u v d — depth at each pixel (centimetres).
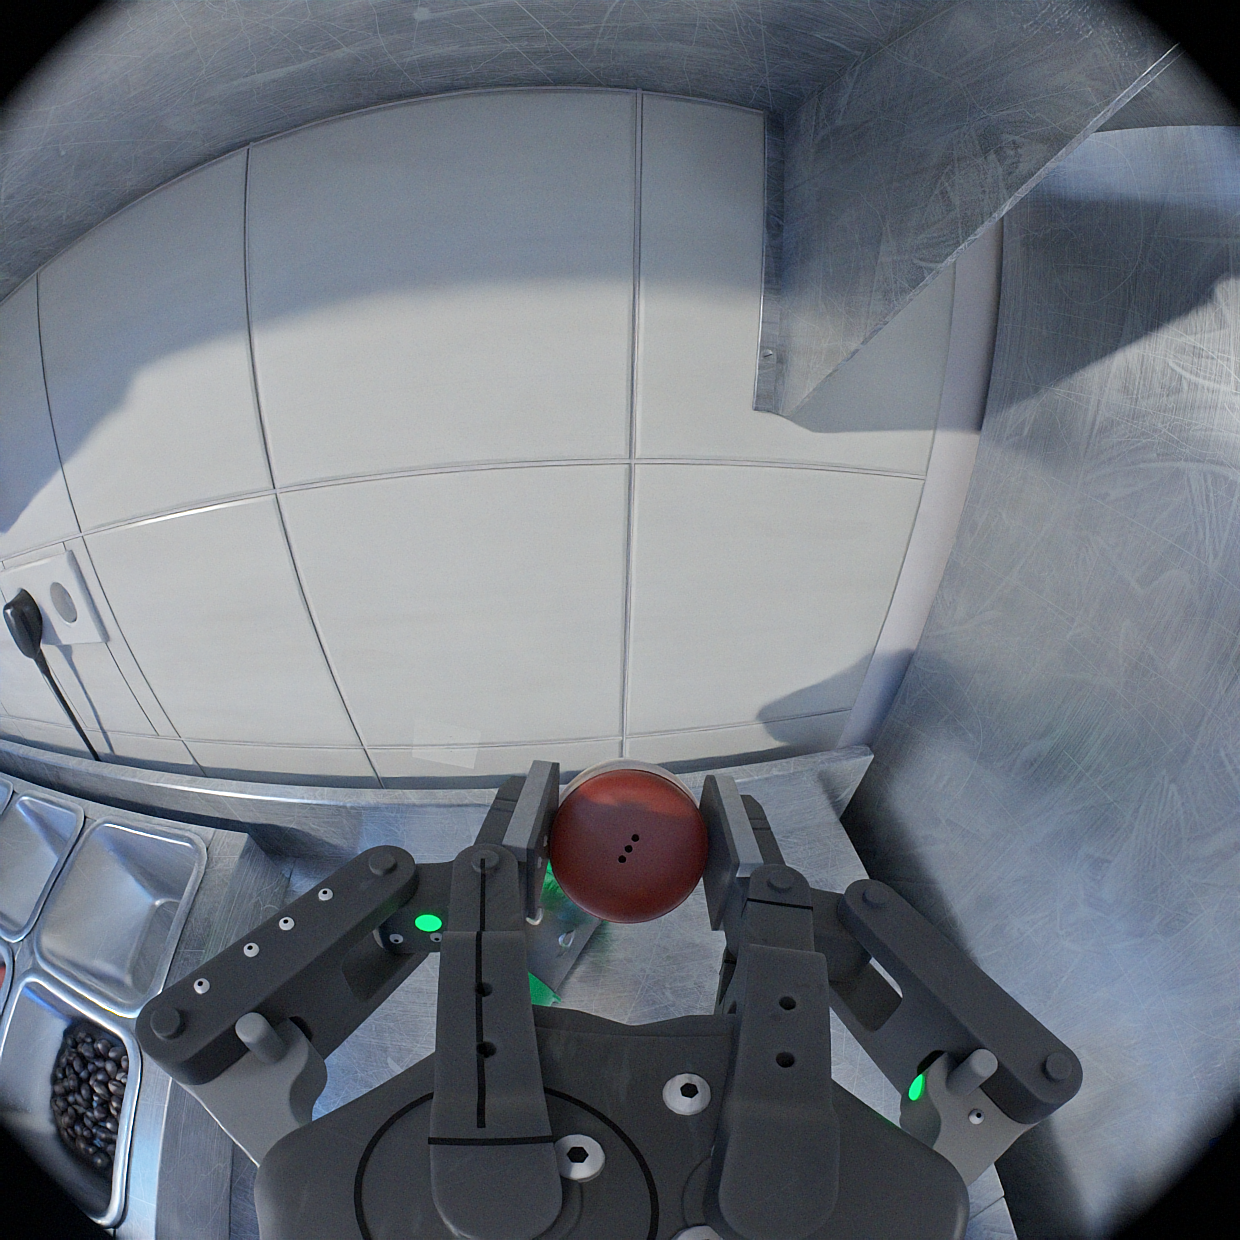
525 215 16.1
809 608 29.6
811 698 34.3
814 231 14.8
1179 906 8.0
